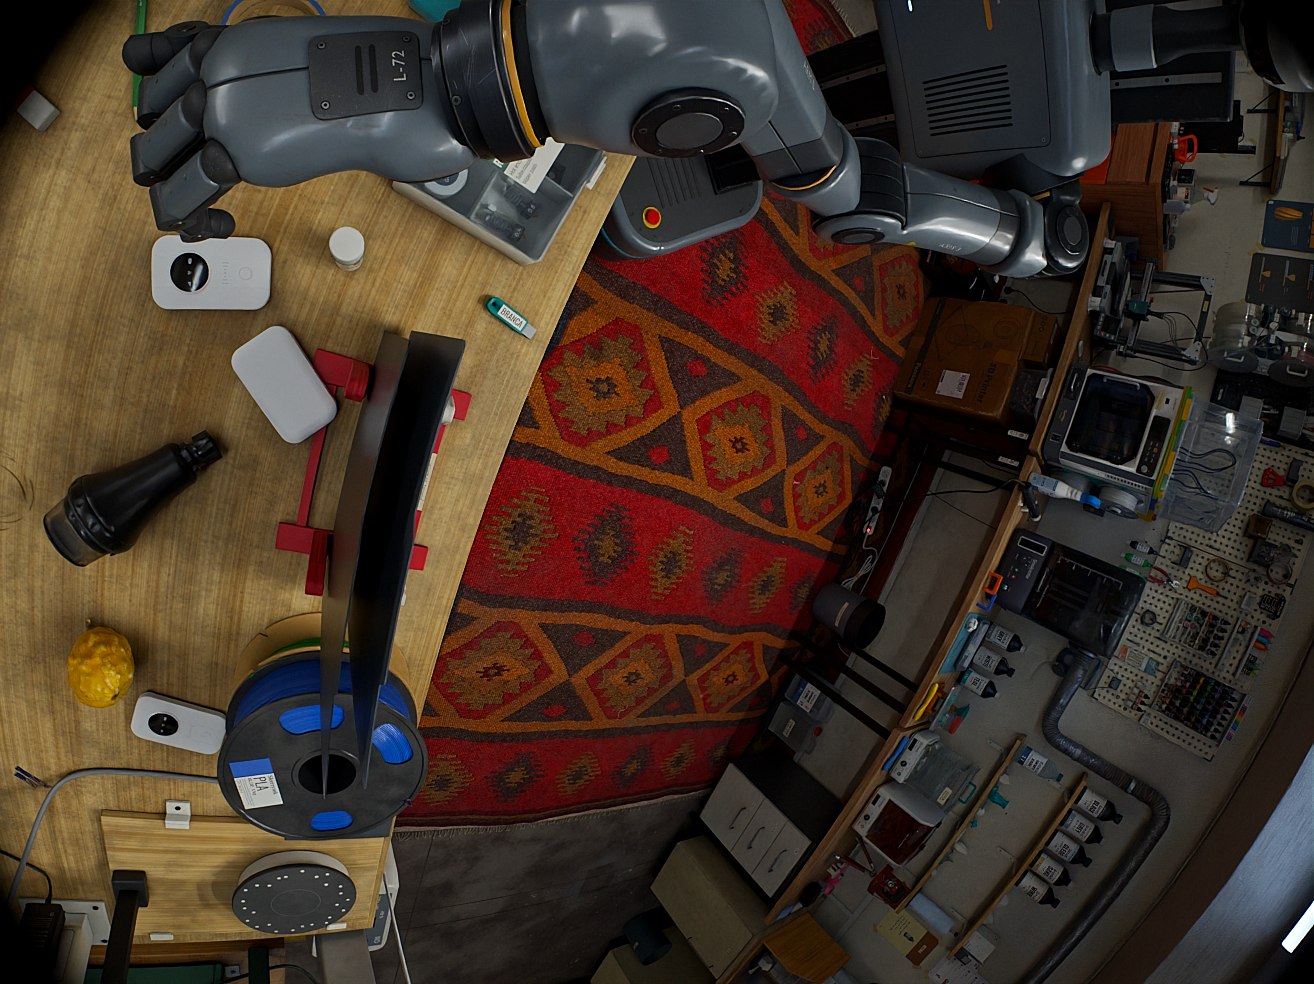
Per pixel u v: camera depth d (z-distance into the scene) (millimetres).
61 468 265
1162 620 1548
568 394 1306
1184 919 986
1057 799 1684
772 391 1736
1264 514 1286
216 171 118
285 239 325
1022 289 2297
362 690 282
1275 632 1205
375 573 294
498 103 135
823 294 1716
